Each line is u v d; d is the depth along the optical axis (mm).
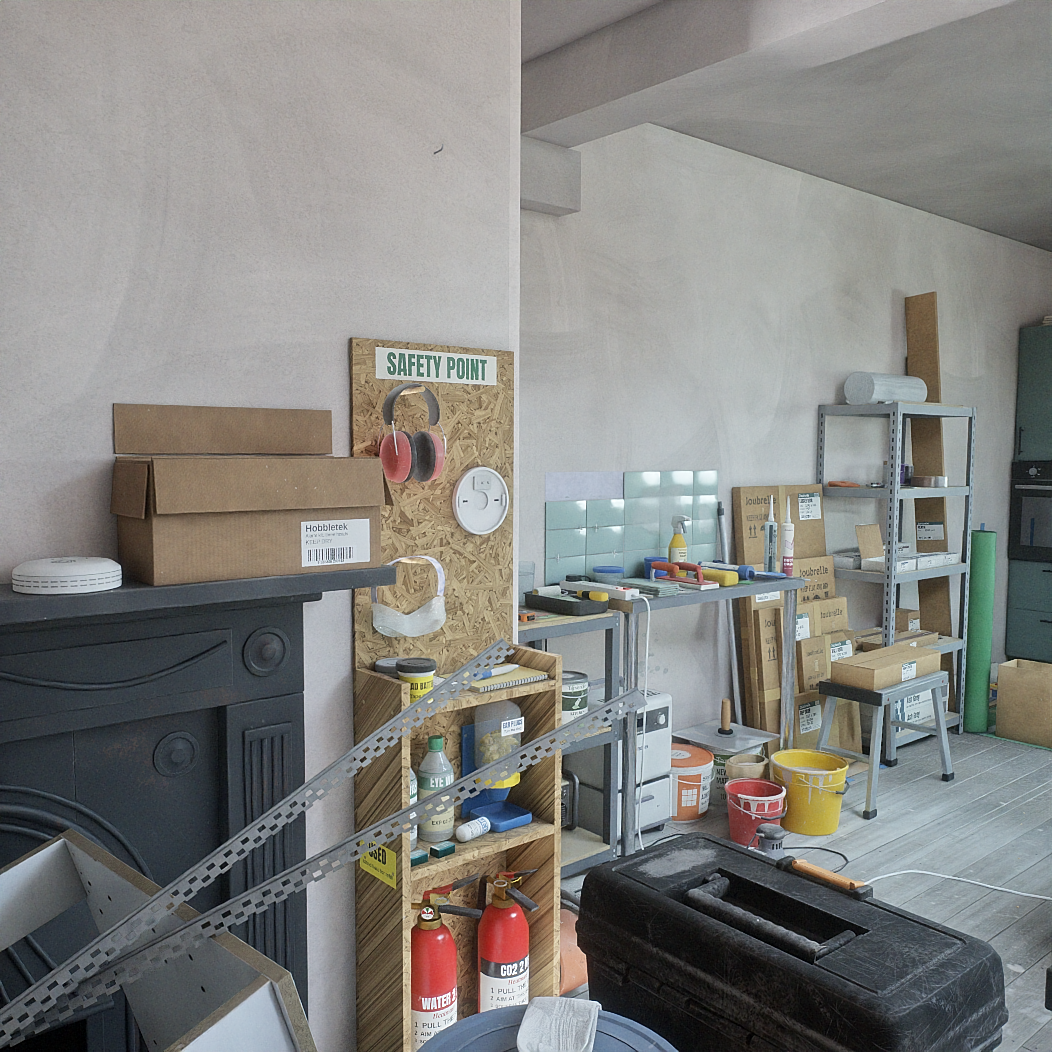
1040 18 2842
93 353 1586
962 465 5605
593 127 3148
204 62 1671
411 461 1876
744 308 4226
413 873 1854
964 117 3691
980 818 3807
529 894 2162
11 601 1363
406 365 1958
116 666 1576
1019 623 6045
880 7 2283
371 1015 1950
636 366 3817
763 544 4305
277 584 1621
